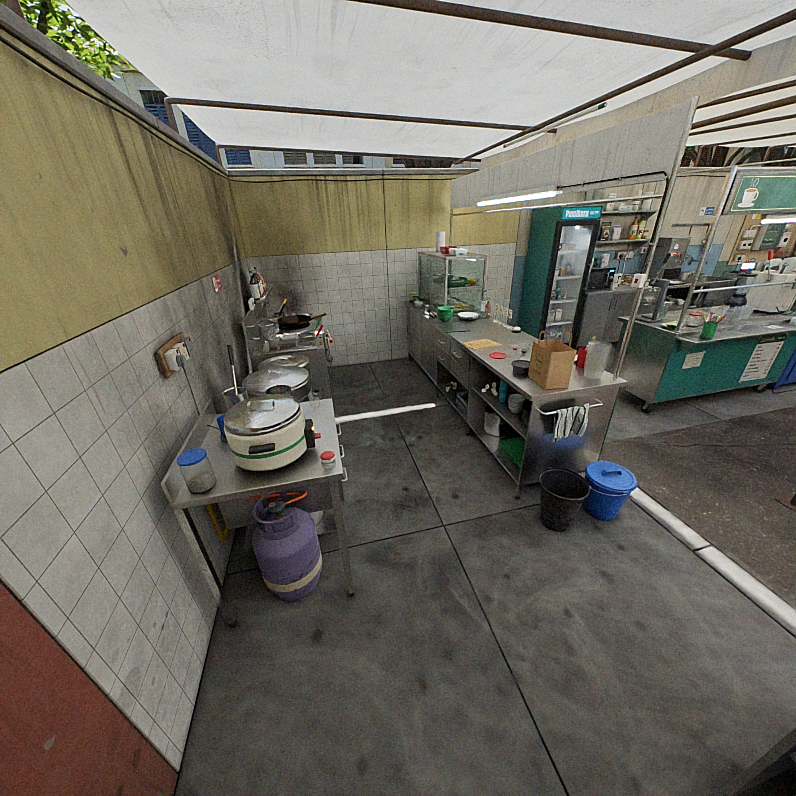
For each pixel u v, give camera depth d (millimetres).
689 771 1207
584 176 2139
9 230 868
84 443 1019
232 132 2928
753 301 3458
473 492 2490
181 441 1654
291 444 1420
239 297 3346
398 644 1605
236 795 1194
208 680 1503
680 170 4751
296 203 3851
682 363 3127
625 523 2191
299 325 3769
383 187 3999
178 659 1354
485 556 2011
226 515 1832
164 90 2073
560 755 1255
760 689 1407
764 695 1389
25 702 738
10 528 760
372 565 1984
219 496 1335
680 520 2217
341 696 1435
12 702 711
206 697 1448
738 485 2460
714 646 1552
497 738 1302
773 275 3280
